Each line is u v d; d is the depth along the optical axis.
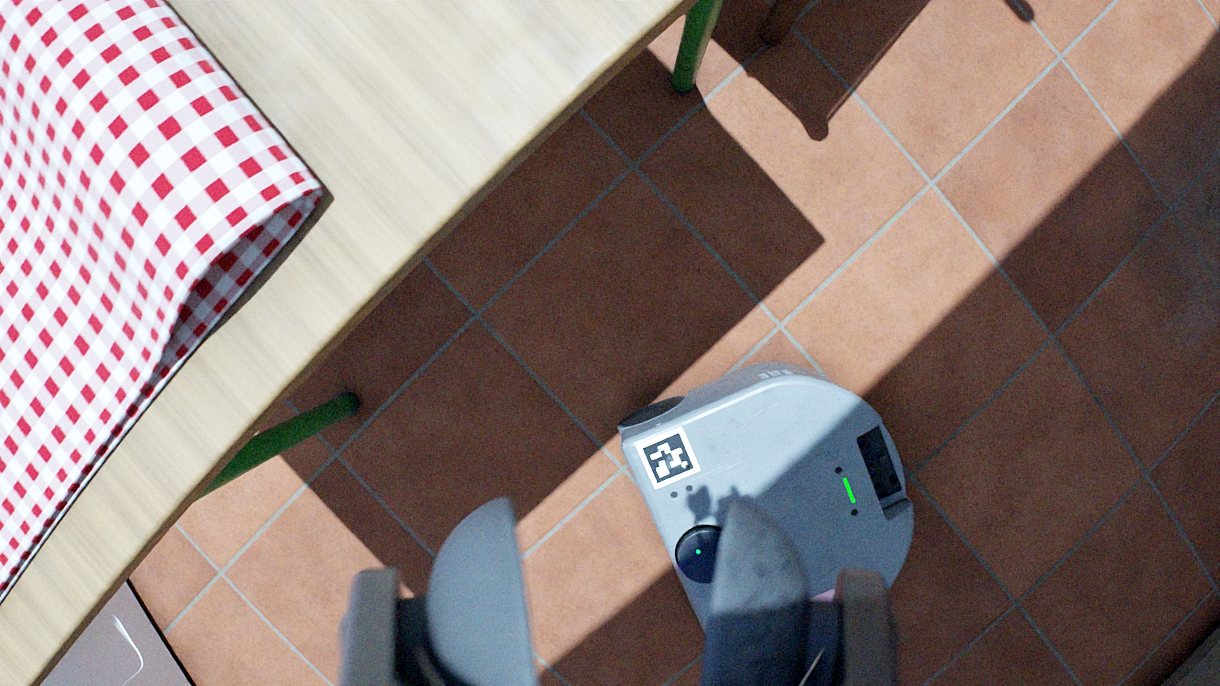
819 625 0.097
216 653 1.133
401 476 1.086
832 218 1.026
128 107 0.263
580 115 1.019
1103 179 1.005
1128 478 1.058
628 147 1.022
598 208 1.033
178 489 0.324
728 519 0.099
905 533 0.913
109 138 0.263
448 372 1.065
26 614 0.336
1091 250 1.019
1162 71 0.981
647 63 1.008
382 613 0.091
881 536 0.913
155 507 0.325
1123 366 1.038
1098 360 1.038
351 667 0.080
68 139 0.266
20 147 0.285
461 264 1.047
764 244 1.033
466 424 1.074
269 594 1.116
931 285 1.033
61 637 0.337
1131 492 1.060
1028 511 1.068
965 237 1.023
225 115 0.278
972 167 1.011
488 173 0.304
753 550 0.094
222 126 0.276
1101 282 1.024
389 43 0.298
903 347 1.044
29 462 0.317
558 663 1.114
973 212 1.018
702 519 0.916
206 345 0.315
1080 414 1.048
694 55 0.819
